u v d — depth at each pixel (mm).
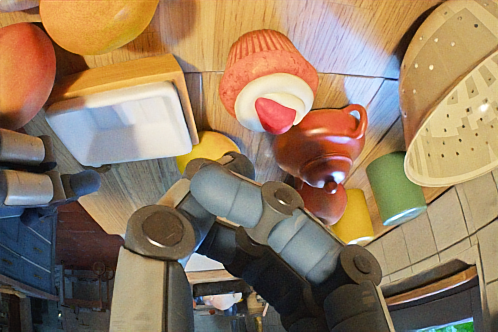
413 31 233
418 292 540
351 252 93
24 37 142
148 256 76
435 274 533
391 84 301
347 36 239
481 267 394
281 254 98
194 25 214
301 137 302
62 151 324
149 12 133
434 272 537
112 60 228
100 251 4010
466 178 284
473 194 425
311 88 221
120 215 518
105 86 205
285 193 103
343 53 257
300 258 93
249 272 109
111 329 61
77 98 207
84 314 4407
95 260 4482
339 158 306
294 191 107
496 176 364
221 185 97
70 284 4619
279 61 196
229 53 234
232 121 328
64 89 206
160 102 252
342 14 218
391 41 246
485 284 373
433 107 165
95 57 220
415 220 601
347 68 275
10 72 136
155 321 62
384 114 350
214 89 283
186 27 214
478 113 285
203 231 97
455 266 472
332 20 223
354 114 347
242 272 113
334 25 228
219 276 1281
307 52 253
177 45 228
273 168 436
